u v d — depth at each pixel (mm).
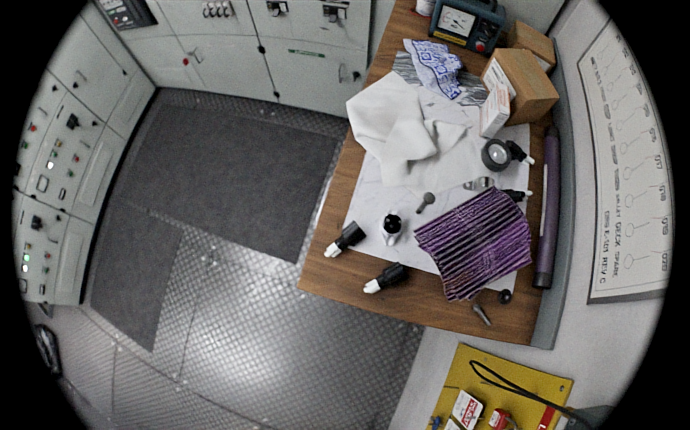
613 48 301
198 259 1396
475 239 413
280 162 1501
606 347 261
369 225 522
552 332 405
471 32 556
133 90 1369
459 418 563
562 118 528
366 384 1249
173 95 1644
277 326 1320
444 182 537
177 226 1437
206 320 1324
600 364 258
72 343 1251
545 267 461
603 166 366
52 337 1196
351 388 1245
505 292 484
